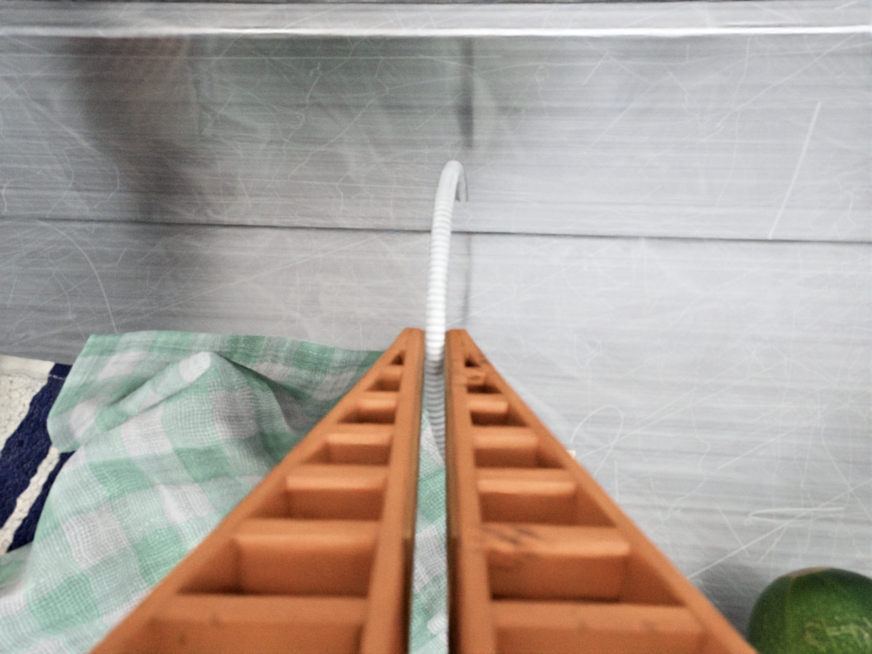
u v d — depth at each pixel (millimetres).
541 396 247
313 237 296
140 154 268
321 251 292
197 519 208
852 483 223
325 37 216
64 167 279
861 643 152
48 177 285
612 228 282
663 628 66
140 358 258
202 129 254
